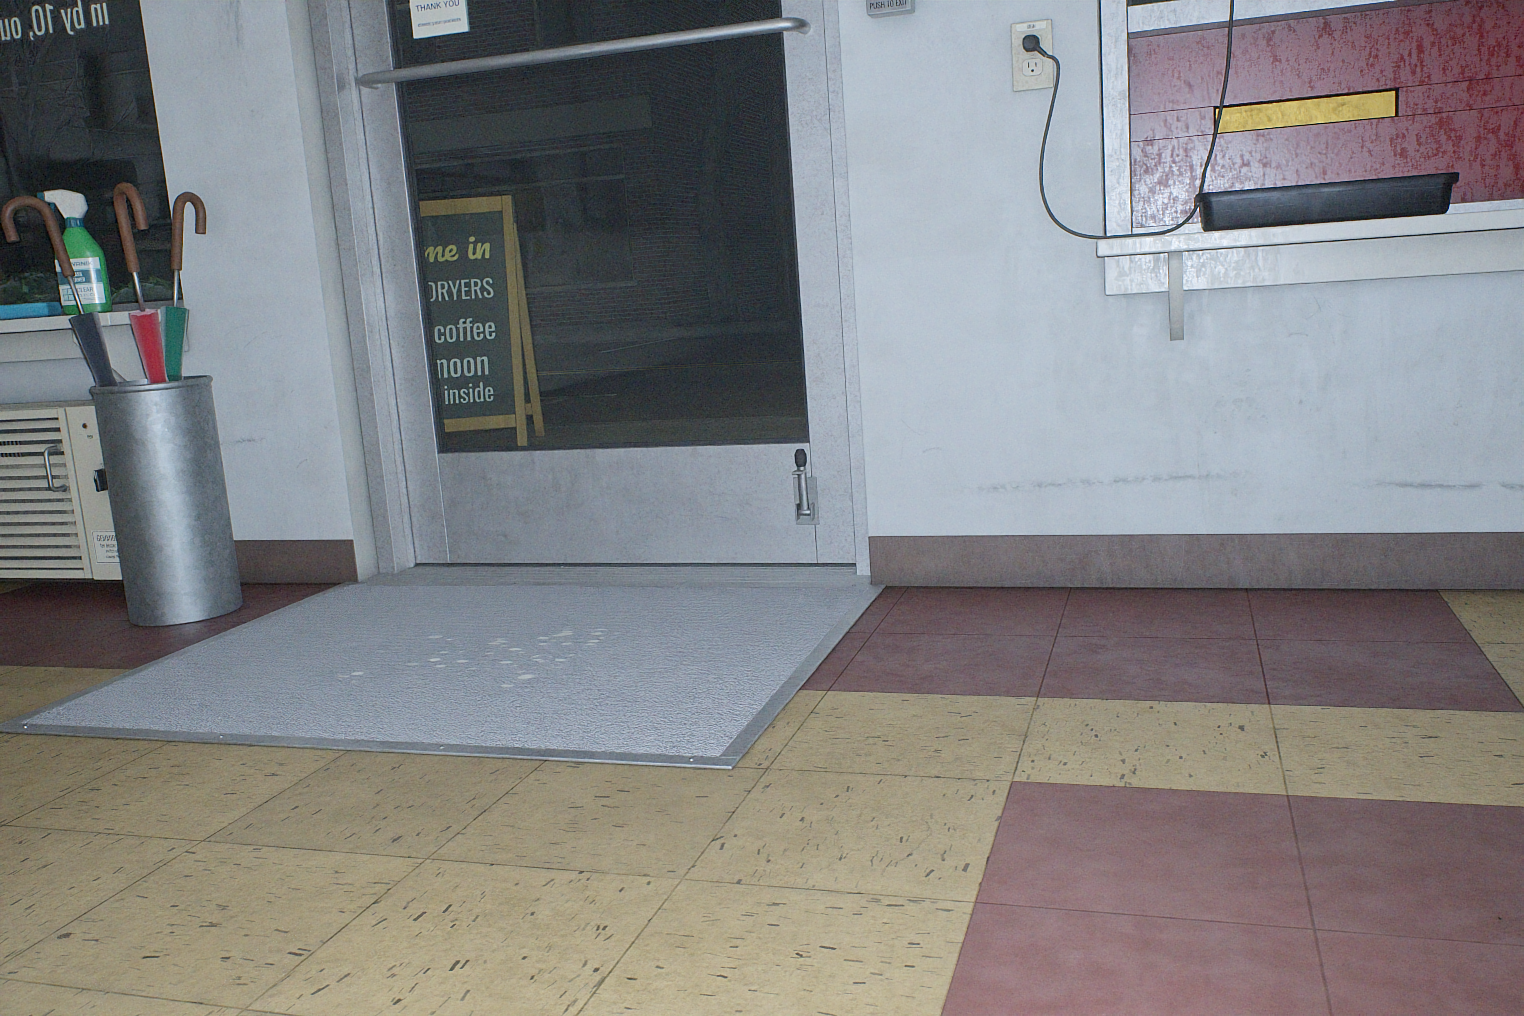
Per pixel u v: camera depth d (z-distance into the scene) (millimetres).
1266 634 2054
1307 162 2304
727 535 2763
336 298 2833
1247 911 1217
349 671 2198
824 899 1299
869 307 2439
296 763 1791
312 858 1481
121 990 1221
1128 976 1123
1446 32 2204
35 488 2960
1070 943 1183
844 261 2513
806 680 1984
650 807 1555
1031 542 2427
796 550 2723
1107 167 2339
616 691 1988
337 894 1387
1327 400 2233
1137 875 1302
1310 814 1410
